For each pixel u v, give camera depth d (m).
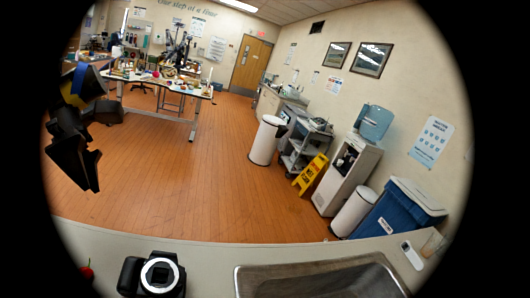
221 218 1.608
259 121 4.538
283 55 5.282
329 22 3.171
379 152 1.711
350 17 2.587
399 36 1.712
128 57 5.259
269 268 0.413
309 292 0.492
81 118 0.254
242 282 0.363
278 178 2.524
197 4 5.097
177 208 1.537
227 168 2.348
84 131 0.251
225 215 1.655
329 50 3.053
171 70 2.564
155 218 1.365
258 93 5.024
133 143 2.128
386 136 1.800
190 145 2.550
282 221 1.812
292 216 1.922
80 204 1.159
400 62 1.703
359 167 1.750
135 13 4.776
